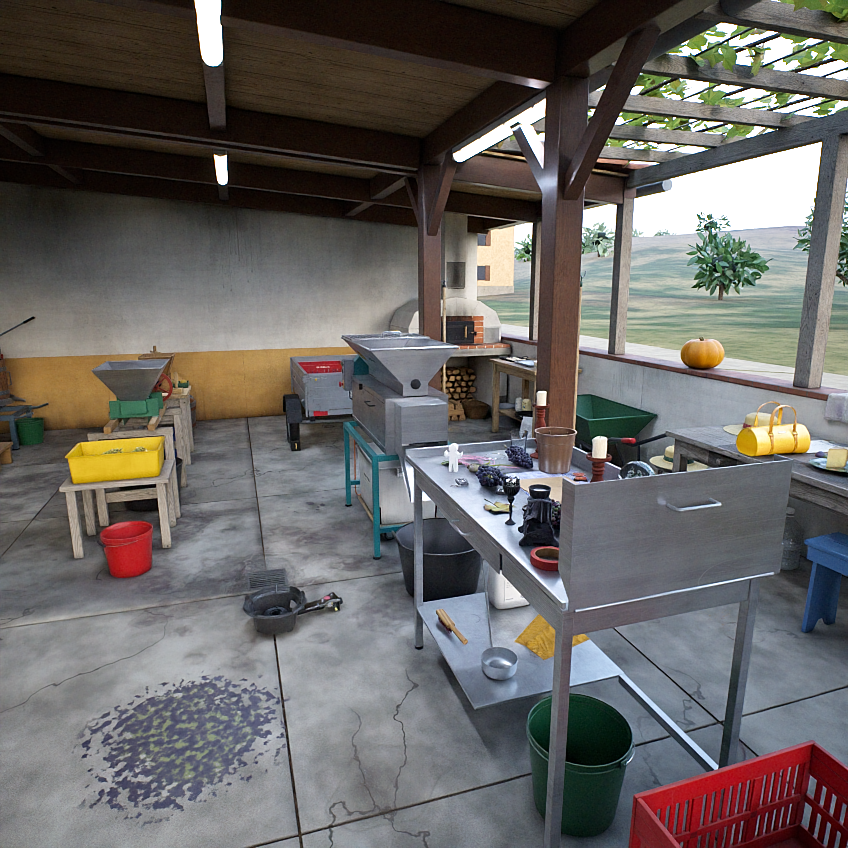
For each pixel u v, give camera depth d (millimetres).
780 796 1386
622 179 5037
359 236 7535
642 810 1216
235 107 3882
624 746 1835
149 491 4159
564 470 2317
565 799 1727
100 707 2312
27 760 2043
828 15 2234
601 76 2793
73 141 5147
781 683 2436
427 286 4488
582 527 1311
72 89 3601
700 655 2631
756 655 2626
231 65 3150
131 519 4221
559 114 2525
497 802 1880
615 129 3834
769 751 2075
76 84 3617
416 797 1901
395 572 3430
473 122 3413
